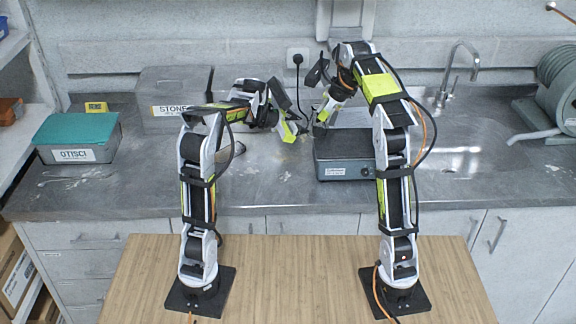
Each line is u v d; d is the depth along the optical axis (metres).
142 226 1.327
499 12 1.581
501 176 1.377
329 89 1.180
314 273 1.127
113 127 1.420
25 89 1.688
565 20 1.609
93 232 1.334
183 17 1.544
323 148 1.315
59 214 1.254
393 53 1.613
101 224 1.314
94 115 1.465
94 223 1.310
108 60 1.580
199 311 1.021
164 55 1.579
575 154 1.473
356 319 1.023
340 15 1.475
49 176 1.364
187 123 0.900
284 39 1.589
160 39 1.590
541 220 1.391
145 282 1.101
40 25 1.536
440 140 1.703
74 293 1.519
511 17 1.594
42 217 1.258
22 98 1.711
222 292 1.062
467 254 1.177
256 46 1.573
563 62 1.514
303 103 1.726
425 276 1.120
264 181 1.355
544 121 1.579
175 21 1.551
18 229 1.313
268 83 1.204
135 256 1.166
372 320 1.021
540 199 1.303
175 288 1.070
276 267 1.141
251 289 1.087
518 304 1.686
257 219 1.329
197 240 1.001
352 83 1.126
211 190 0.921
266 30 1.587
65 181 1.349
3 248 1.365
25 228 1.311
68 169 1.395
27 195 1.298
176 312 1.035
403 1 1.542
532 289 1.627
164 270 1.131
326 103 1.183
